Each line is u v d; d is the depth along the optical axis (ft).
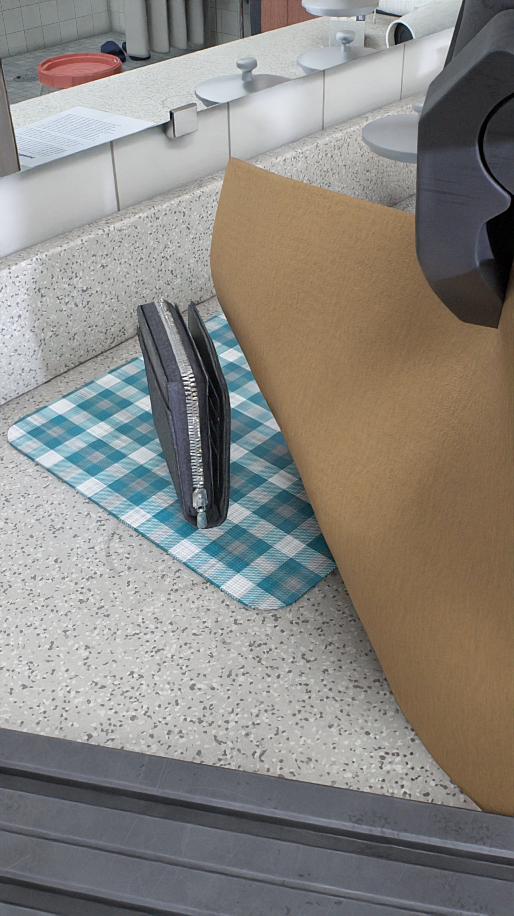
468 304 0.926
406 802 1.063
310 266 1.331
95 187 1.985
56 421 1.903
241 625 1.459
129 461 1.791
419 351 1.158
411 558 1.146
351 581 1.290
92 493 1.716
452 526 1.080
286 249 1.375
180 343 1.509
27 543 1.619
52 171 1.885
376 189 2.673
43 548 1.608
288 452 1.806
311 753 1.270
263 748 1.278
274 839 1.030
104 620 1.472
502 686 1.011
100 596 1.514
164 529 1.634
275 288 1.395
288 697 1.346
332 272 1.295
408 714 1.267
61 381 2.034
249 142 2.287
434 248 0.824
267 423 1.884
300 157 2.356
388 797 1.069
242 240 1.494
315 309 1.321
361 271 1.249
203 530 1.630
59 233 1.965
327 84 2.417
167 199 2.094
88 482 1.742
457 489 1.072
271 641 1.432
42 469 1.785
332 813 1.054
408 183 2.788
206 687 1.363
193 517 1.634
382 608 1.216
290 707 1.332
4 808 1.065
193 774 1.098
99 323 2.072
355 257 1.260
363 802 1.064
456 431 1.079
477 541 1.032
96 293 2.028
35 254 1.876
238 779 1.091
